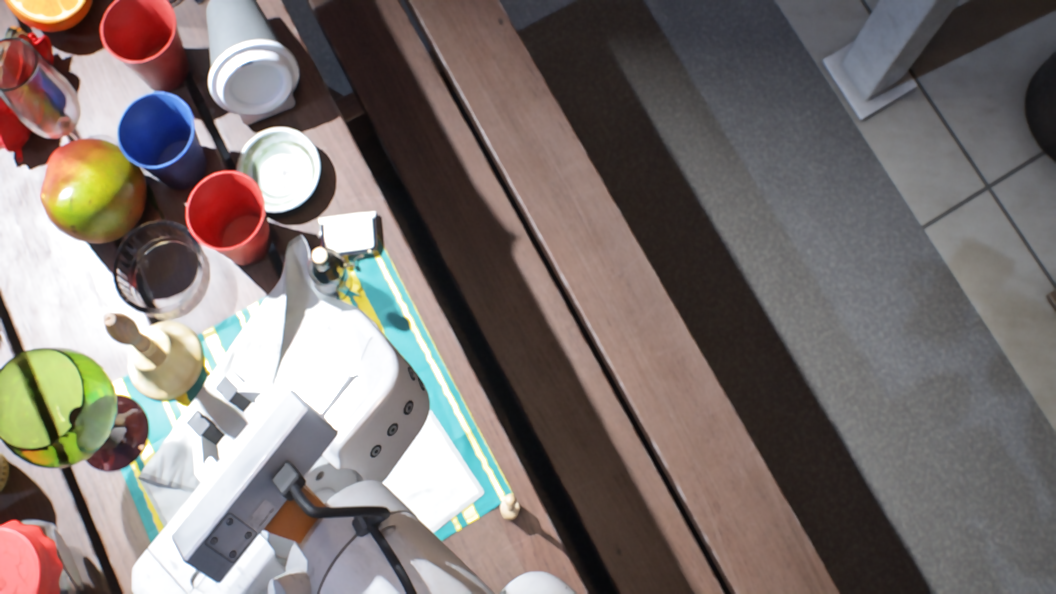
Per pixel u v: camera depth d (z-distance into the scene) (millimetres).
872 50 1890
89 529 1076
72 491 1081
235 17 1132
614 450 1388
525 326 1430
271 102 1160
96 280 1134
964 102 2011
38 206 1155
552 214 1474
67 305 1126
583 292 1445
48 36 1210
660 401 1407
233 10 1140
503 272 1450
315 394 597
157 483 1076
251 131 1184
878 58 1884
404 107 1513
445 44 1541
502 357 1418
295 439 496
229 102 1131
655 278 1452
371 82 1522
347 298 1132
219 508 488
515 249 1459
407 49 1538
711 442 1393
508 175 1488
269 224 1155
